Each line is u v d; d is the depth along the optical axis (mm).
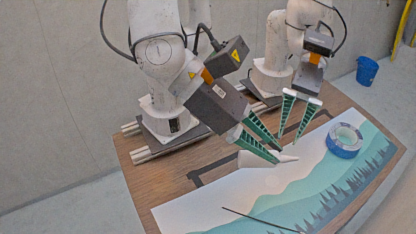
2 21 675
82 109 1159
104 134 1326
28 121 982
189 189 589
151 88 595
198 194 576
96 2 884
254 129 458
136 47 325
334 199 541
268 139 462
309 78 507
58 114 1085
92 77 1095
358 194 541
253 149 425
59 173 1280
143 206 550
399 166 1439
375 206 1229
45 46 849
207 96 384
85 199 1348
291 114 793
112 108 1262
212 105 393
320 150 667
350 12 1837
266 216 524
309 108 502
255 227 505
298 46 579
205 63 344
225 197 568
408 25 3589
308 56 533
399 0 2257
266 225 507
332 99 853
